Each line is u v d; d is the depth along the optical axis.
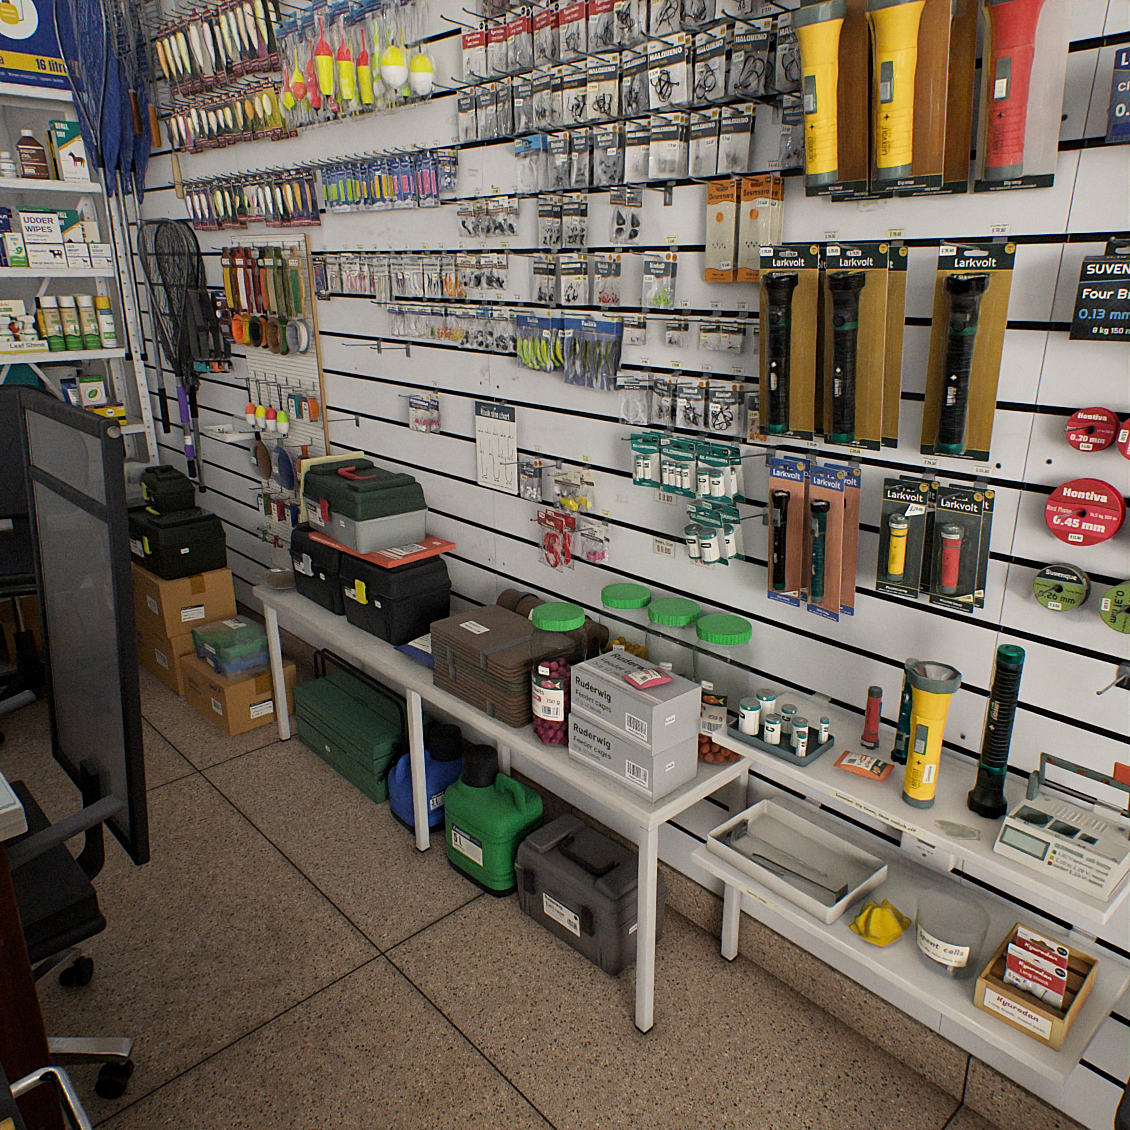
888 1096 1.626
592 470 1.938
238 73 2.650
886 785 1.382
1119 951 1.349
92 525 1.437
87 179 3.521
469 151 2.003
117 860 2.271
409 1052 1.716
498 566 2.271
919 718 1.283
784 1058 1.698
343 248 2.471
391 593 2.190
